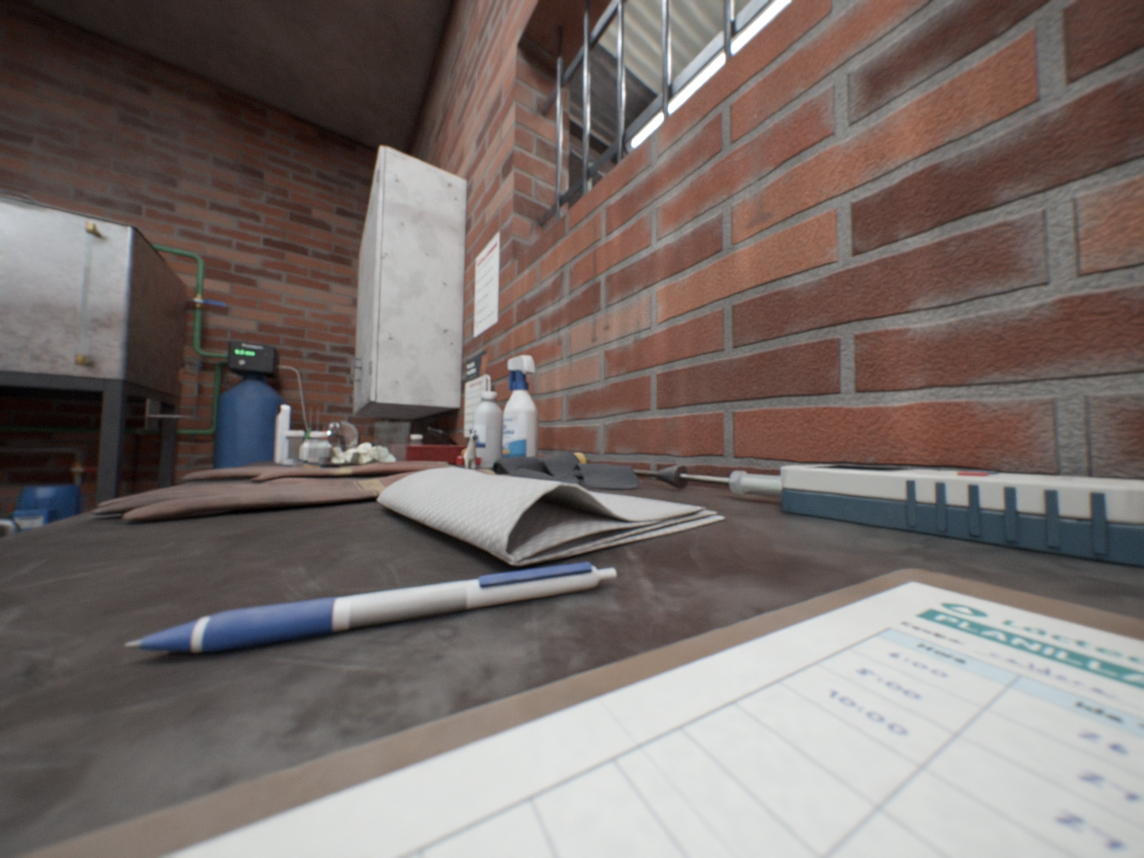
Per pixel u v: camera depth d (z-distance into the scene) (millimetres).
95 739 67
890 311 343
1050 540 194
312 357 2451
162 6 1835
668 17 709
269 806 52
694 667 85
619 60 820
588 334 740
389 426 2701
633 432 622
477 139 1375
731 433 472
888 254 346
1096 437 249
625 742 63
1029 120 278
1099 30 254
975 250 299
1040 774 58
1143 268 237
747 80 472
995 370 288
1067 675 84
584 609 122
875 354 351
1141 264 238
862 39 370
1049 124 270
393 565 163
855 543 212
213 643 92
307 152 2473
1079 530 188
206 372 2158
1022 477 224
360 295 1862
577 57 988
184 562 163
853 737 65
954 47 314
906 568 169
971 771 58
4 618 110
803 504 296
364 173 2664
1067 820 51
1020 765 59
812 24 409
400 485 281
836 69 388
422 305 1360
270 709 75
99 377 1439
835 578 154
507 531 154
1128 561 176
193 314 2136
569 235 814
